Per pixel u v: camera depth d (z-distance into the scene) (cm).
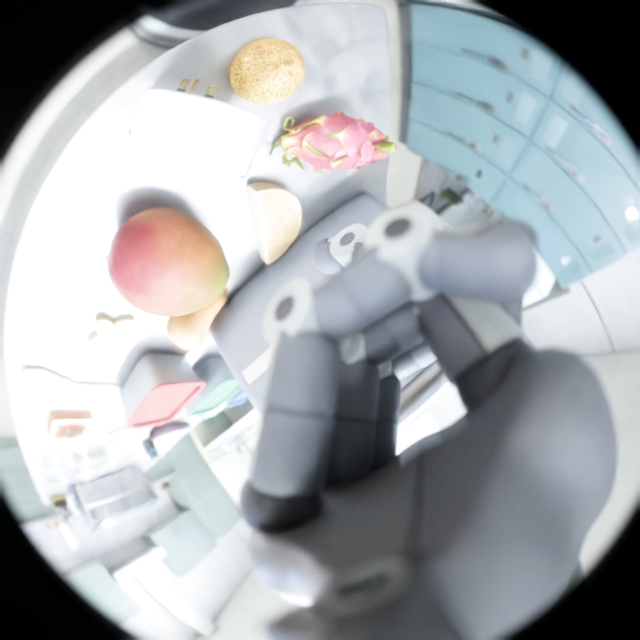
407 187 199.9
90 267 12.6
